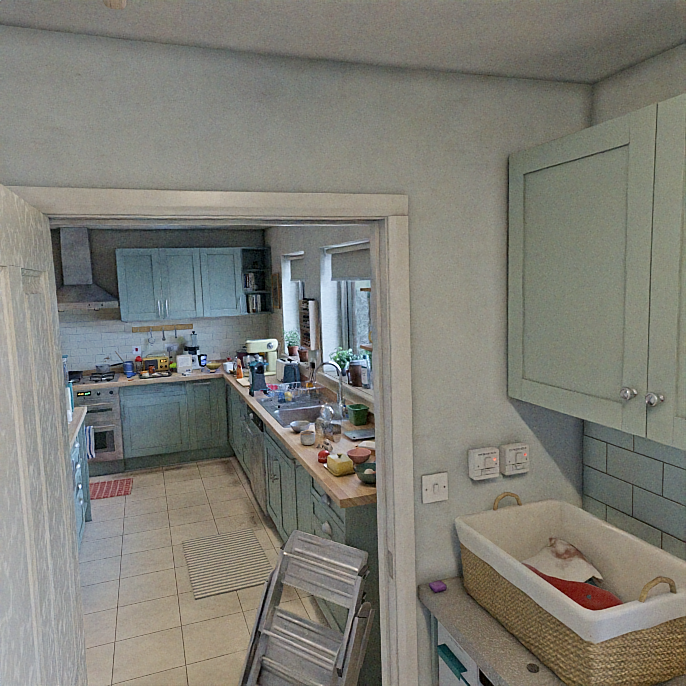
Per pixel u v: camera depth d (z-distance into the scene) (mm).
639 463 1673
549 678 1323
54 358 1231
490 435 1760
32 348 1007
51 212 1295
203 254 5868
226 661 2790
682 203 1157
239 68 1410
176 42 1344
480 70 1593
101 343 5918
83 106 1305
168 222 1430
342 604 2336
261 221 1507
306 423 3506
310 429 3513
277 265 5867
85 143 1313
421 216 1612
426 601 1674
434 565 1736
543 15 1271
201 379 5727
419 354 1651
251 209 1437
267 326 6481
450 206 1639
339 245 4292
